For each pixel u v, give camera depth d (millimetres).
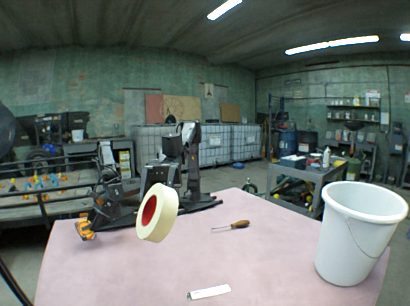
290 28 2729
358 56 3189
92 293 341
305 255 531
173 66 4655
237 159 4922
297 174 1211
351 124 2095
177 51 4587
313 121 4751
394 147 2513
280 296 372
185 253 593
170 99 4706
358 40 2365
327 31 2554
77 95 3411
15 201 1105
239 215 885
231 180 3680
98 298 330
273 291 396
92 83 3566
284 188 1636
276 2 2145
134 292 386
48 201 1073
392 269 767
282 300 356
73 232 616
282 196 1550
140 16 2623
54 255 440
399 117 2555
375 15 1473
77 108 3465
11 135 1948
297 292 373
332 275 362
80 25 2322
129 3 2086
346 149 3941
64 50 2975
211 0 2272
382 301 540
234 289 421
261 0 2173
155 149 3637
